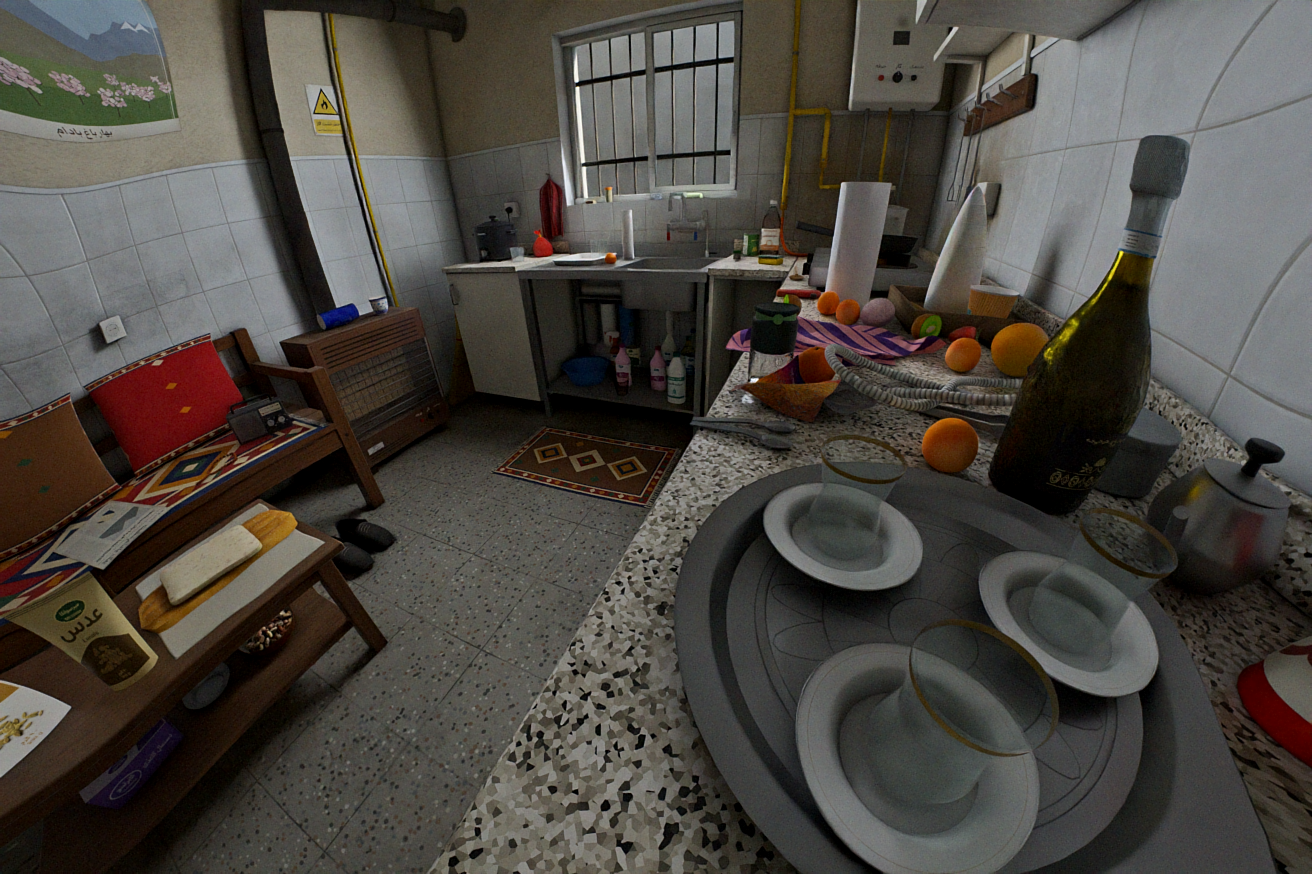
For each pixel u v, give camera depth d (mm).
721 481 379
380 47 1794
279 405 1416
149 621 685
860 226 815
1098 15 416
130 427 1128
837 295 882
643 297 1869
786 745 185
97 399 1037
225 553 853
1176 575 227
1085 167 556
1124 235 226
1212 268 303
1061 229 642
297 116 1552
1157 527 241
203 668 688
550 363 2435
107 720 483
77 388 1009
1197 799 111
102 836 500
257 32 1183
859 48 1298
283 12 1304
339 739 906
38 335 855
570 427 2313
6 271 768
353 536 1493
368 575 1394
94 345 1048
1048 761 158
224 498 1163
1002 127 914
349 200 1900
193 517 1077
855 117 1560
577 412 2476
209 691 837
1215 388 301
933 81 1261
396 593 1325
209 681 861
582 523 1614
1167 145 177
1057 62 607
